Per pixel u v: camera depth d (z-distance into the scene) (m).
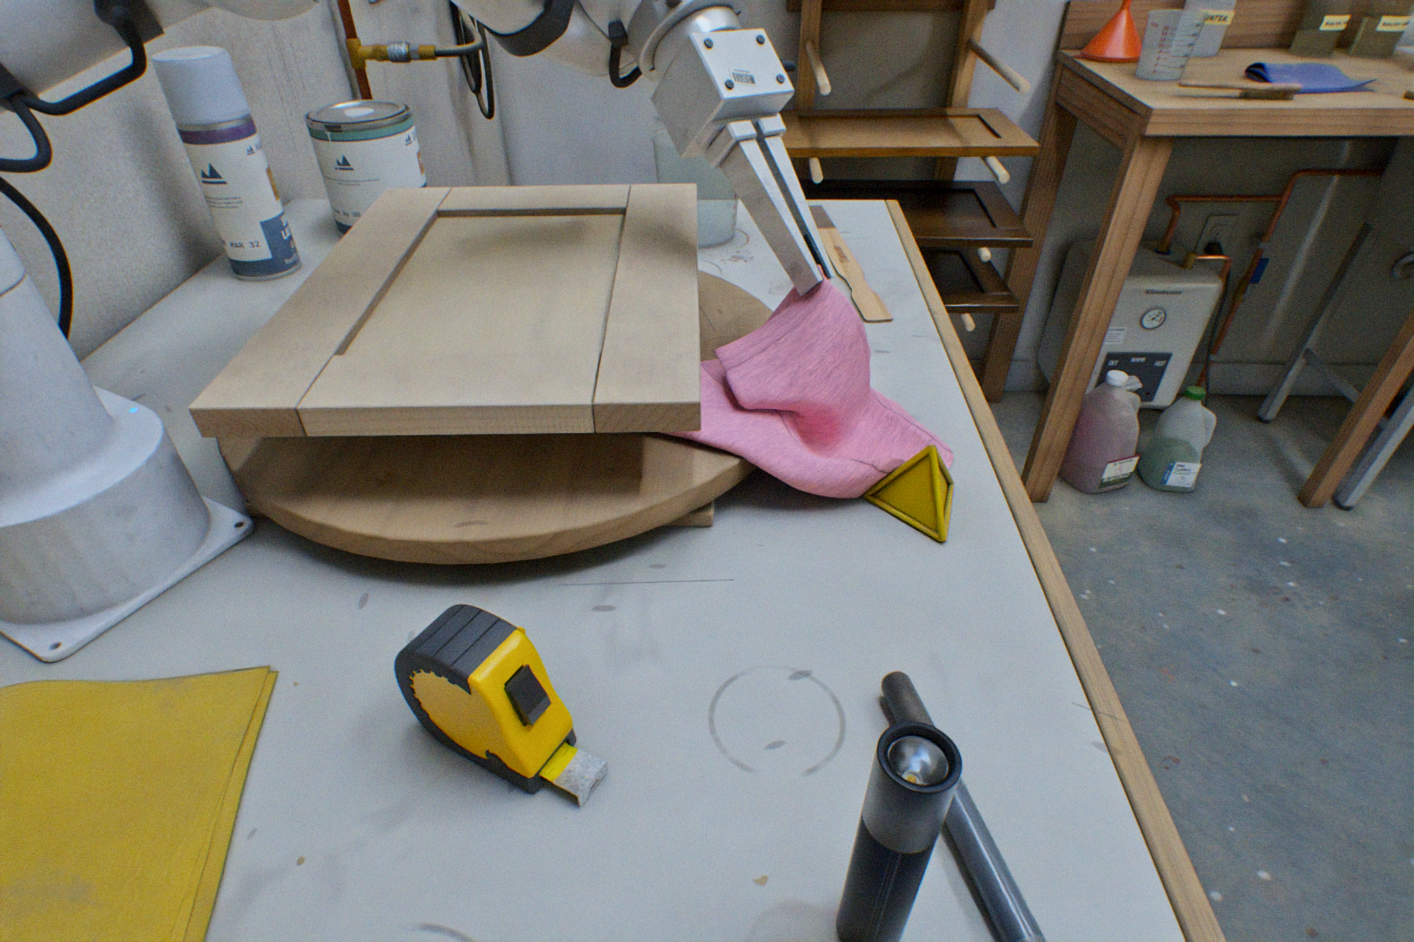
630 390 0.426
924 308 0.739
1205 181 1.905
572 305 0.524
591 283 0.550
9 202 0.616
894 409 0.592
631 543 0.492
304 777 0.369
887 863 0.257
